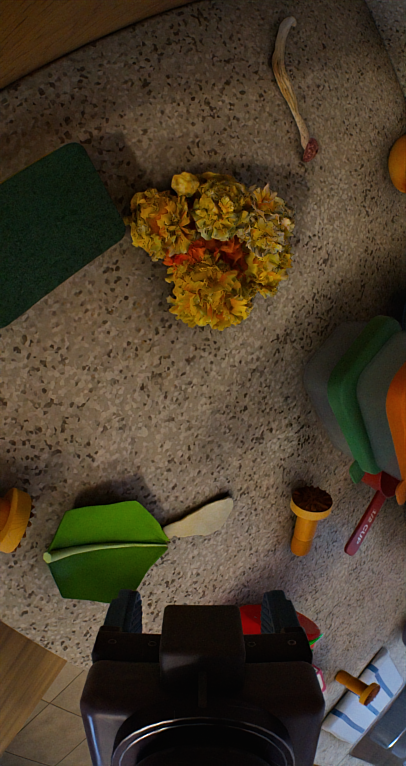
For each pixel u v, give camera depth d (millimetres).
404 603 770
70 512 319
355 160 439
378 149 458
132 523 364
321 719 164
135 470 362
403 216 507
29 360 294
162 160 318
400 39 414
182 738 147
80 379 319
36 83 250
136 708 160
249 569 472
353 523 577
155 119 306
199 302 317
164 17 286
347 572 601
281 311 419
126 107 291
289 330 430
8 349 284
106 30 245
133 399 348
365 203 461
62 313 301
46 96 257
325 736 750
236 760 133
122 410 345
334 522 548
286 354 435
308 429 477
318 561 548
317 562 548
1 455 295
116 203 306
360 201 456
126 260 321
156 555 379
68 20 157
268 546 482
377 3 395
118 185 303
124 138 297
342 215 443
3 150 251
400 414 368
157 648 199
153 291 339
